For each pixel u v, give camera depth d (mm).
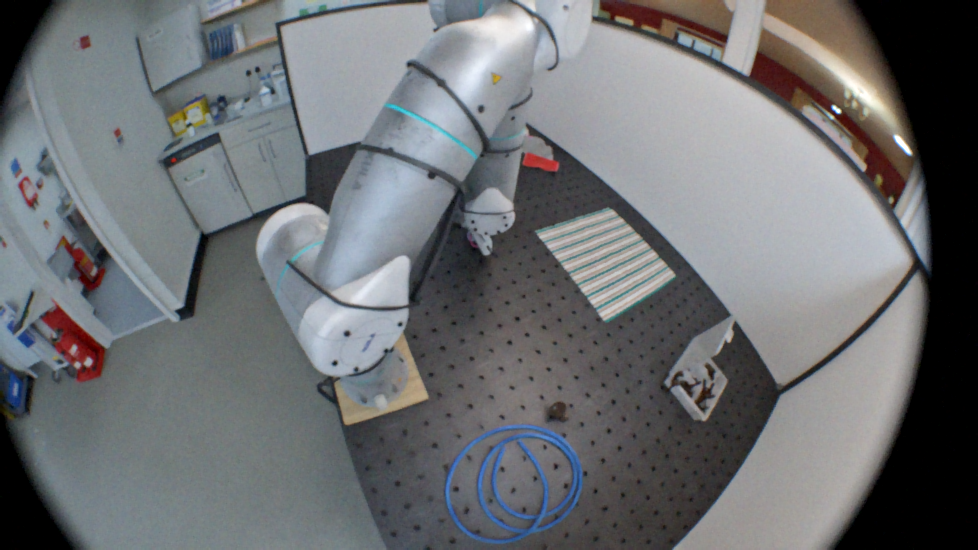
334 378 601
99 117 616
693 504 357
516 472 484
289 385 1288
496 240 912
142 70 945
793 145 365
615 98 944
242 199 1930
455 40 203
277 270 281
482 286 796
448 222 304
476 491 460
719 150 621
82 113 464
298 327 252
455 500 447
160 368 1199
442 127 221
